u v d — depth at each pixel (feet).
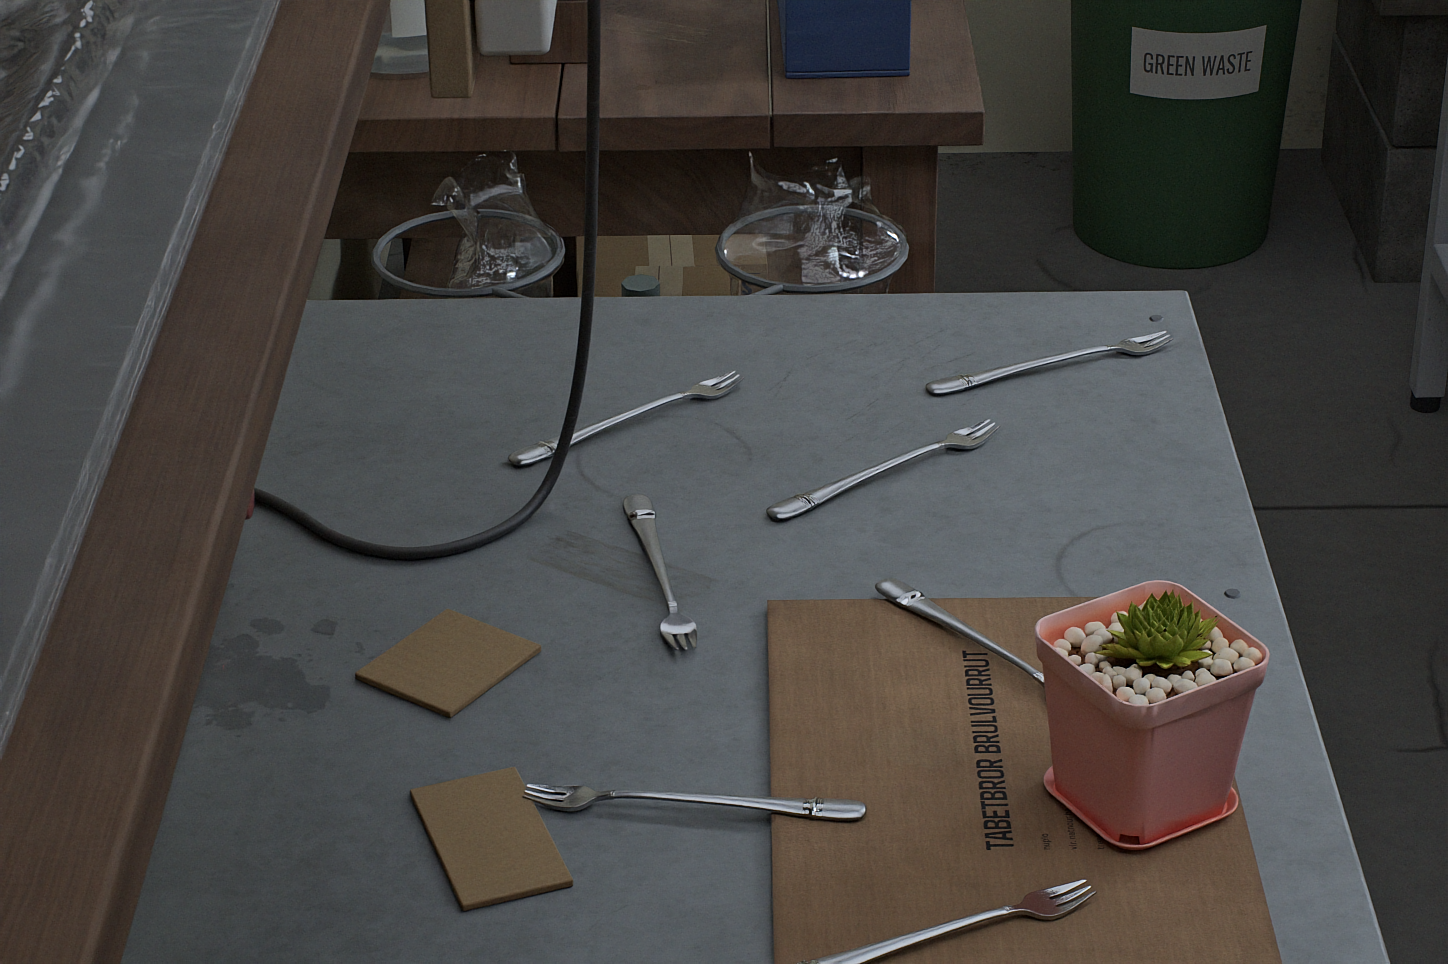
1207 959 3.973
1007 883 4.123
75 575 2.228
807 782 4.339
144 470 2.365
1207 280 12.116
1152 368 5.483
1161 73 11.731
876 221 6.516
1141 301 5.725
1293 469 10.755
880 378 5.466
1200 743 4.126
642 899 4.130
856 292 11.603
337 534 4.966
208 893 4.157
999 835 4.220
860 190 7.137
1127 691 4.054
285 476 5.182
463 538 4.989
